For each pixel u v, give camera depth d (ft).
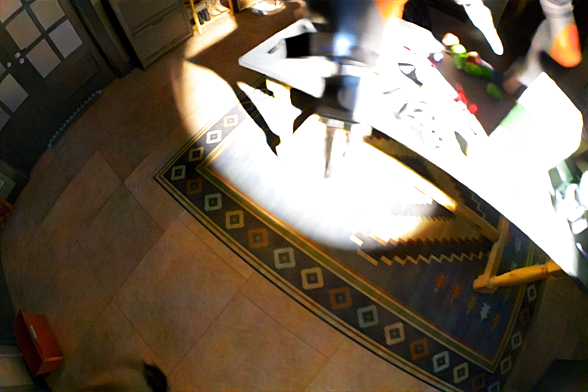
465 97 2.273
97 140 5.748
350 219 4.352
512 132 1.666
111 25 5.443
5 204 4.610
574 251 1.342
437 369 3.006
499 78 2.501
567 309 2.811
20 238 4.474
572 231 1.419
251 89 5.995
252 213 4.505
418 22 5.476
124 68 6.882
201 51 7.169
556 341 2.557
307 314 3.698
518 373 2.541
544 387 1.964
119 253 4.266
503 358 2.798
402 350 3.265
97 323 3.597
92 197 4.901
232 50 7.004
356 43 0.904
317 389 3.115
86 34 5.078
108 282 3.993
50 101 5.237
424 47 2.736
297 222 4.385
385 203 4.444
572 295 2.917
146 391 3.049
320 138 5.168
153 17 5.875
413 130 2.058
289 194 4.632
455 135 2.024
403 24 3.053
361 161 4.870
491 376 2.690
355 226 4.289
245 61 2.633
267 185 4.740
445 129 2.058
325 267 4.008
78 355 3.227
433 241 4.048
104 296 3.860
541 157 1.438
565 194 1.494
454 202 3.929
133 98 6.387
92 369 3.126
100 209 4.740
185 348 3.475
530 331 2.887
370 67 1.026
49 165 5.581
